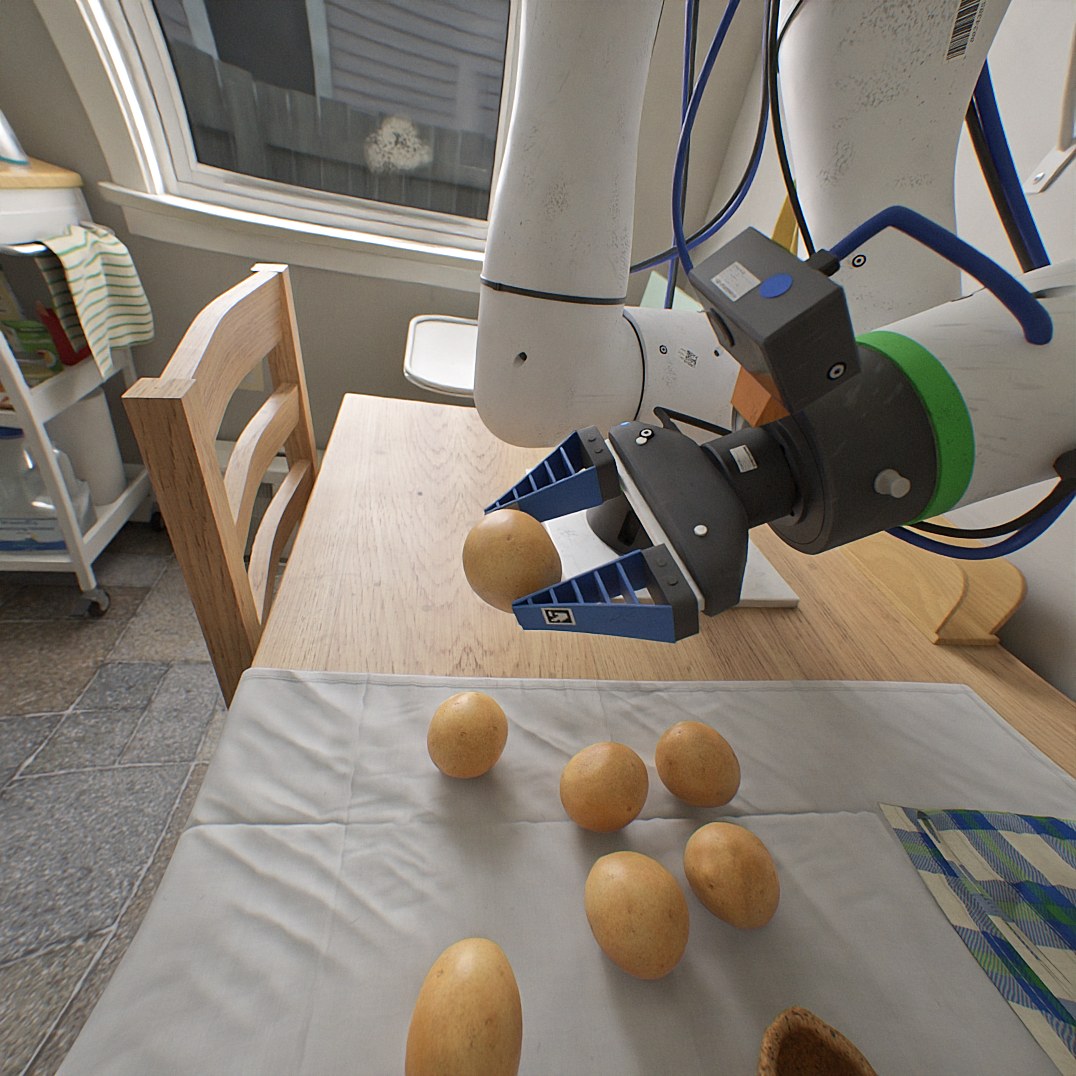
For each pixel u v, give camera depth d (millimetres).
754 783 461
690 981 346
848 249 249
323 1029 305
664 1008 334
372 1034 306
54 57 1233
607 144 428
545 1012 322
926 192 406
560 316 465
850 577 735
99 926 974
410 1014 313
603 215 444
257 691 449
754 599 640
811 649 607
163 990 311
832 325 223
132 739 1200
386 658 500
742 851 354
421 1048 271
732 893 344
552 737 462
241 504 542
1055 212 701
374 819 387
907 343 287
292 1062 298
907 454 275
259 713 435
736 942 366
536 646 542
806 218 448
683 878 391
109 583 1529
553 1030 318
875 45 406
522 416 506
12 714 1222
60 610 1437
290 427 757
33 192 1189
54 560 1331
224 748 409
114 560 1599
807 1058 314
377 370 1596
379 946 332
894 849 438
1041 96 750
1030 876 431
